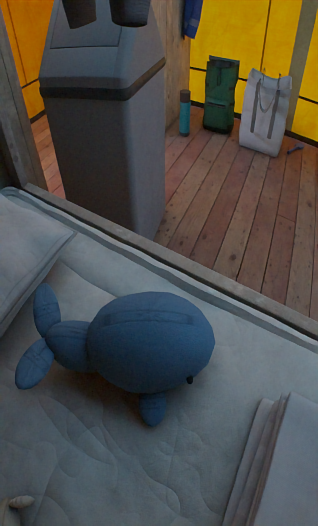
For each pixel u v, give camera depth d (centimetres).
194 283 51.5
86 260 54.7
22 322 45.5
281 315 49.7
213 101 172.5
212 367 41.0
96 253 55.9
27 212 50.5
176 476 31.9
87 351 35.8
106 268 53.4
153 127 92.7
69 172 90.6
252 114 158.5
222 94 169.5
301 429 28.5
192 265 57.5
